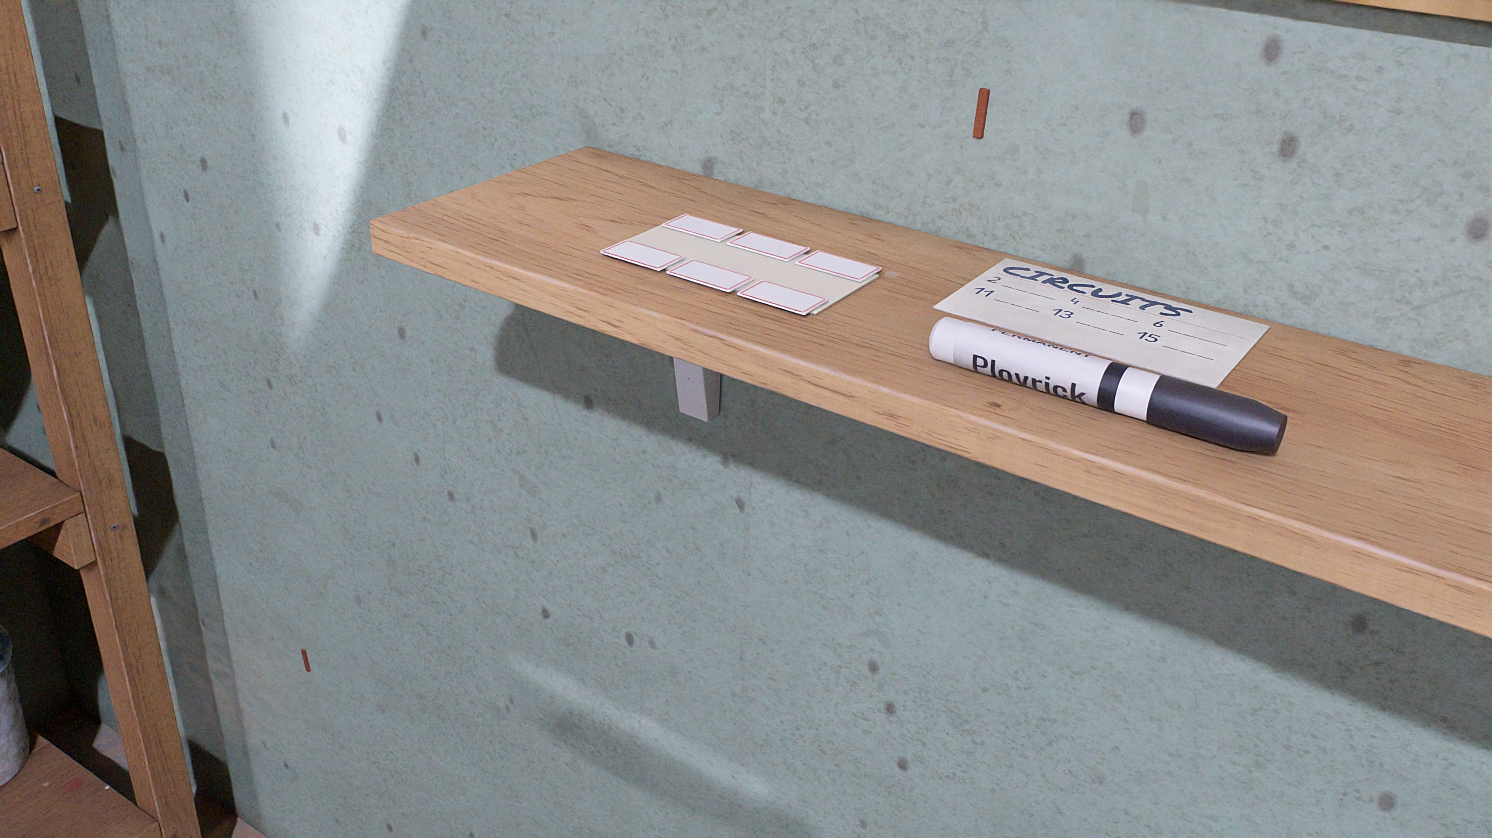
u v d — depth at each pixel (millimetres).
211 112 1010
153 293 1158
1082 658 733
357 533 1113
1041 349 523
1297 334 586
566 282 613
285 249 1021
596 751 1032
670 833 1016
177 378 1189
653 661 950
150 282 1154
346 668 1208
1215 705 696
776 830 941
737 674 903
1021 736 779
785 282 617
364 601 1147
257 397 1124
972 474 730
